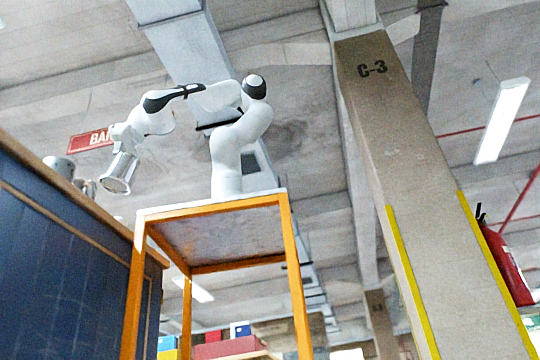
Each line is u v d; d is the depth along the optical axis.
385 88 2.492
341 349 12.405
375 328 7.613
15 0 2.990
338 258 8.241
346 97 2.766
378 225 7.146
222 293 8.782
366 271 7.833
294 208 5.958
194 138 4.559
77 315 0.876
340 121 4.430
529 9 3.647
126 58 3.509
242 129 1.456
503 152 5.633
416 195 2.028
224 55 3.056
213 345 2.636
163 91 1.451
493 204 7.012
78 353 0.854
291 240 0.988
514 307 1.645
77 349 0.853
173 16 2.628
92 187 1.085
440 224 1.915
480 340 1.606
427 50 3.416
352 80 2.592
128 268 1.124
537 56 4.155
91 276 0.953
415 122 2.293
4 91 3.614
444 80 4.283
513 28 3.808
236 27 3.424
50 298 0.808
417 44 3.348
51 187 0.876
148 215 1.074
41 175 0.846
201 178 5.238
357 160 4.686
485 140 4.418
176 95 1.459
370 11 2.822
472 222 1.885
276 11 3.345
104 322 0.965
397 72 2.550
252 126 1.489
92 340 0.907
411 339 12.161
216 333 2.692
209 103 1.557
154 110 1.420
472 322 1.648
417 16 3.104
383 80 2.535
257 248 1.358
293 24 3.287
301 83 4.061
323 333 8.609
